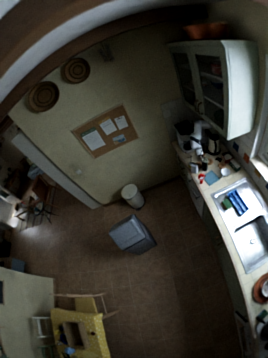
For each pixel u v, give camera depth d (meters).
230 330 0.781
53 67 0.715
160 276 1.710
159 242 2.037
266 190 0.936
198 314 1.156
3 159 4.907
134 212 2.531
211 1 0.302
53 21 0.140
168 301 1.435
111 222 2.586
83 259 2.305
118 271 1.969
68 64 0.935
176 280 1.592
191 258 1.704
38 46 0.375
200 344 0.811
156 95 1.386
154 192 2.619
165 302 1.439
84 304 1.383
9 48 0.132
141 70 1.152
